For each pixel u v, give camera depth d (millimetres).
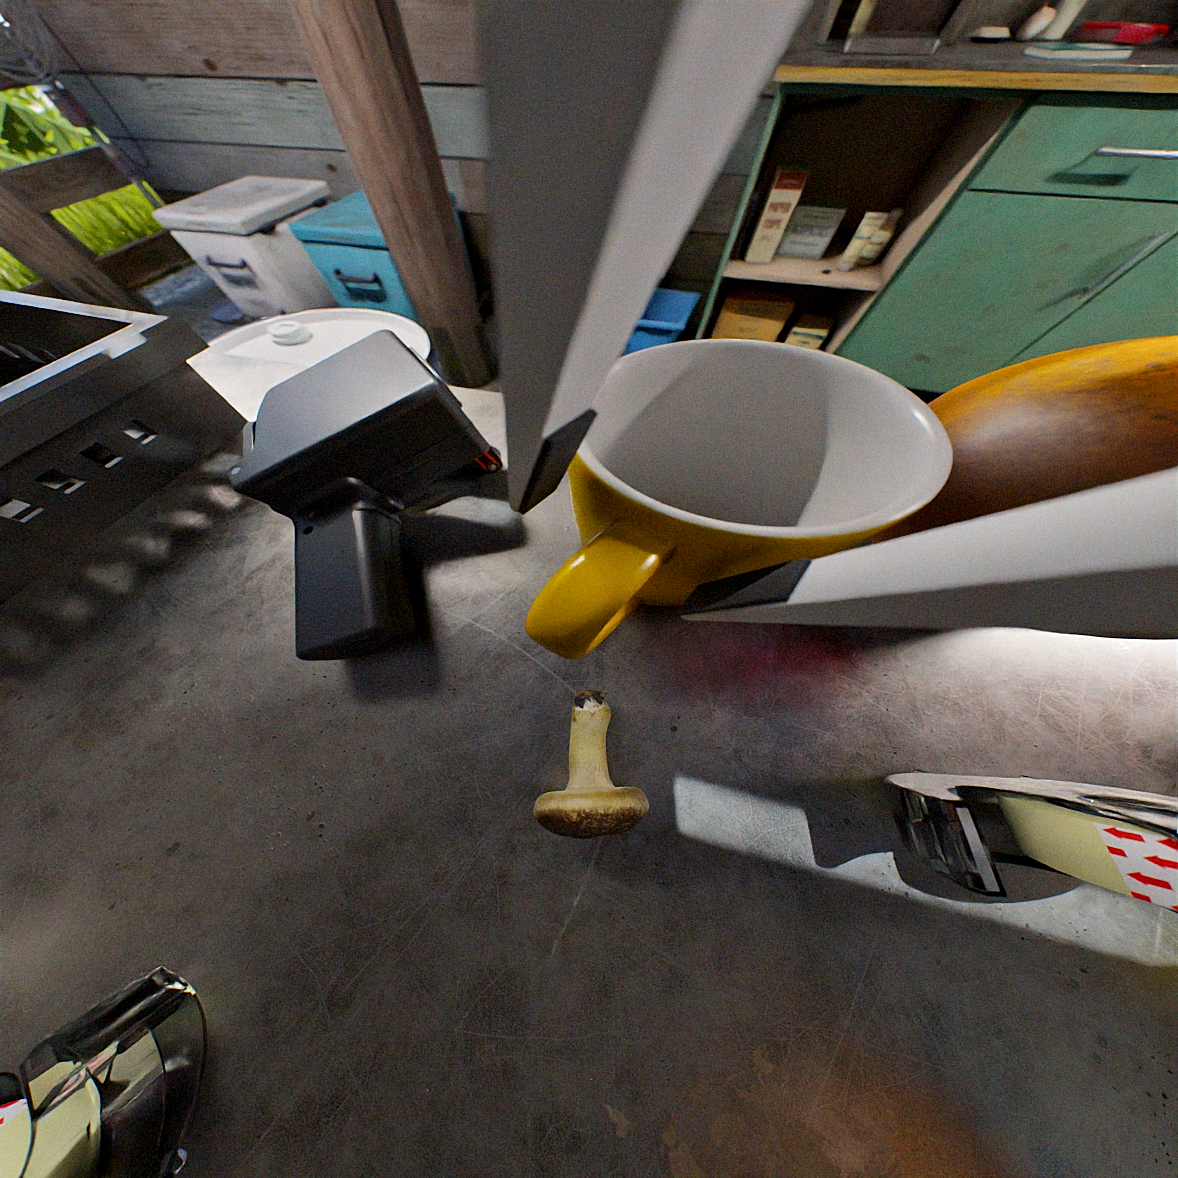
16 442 148
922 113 1069
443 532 191
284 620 166
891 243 1212
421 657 157
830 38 950
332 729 142
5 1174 82
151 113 1503
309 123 1419
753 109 1142
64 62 1412
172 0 1201
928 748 138
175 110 1475
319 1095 97
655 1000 105
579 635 69
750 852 122
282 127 1449
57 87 1241
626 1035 102
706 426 123
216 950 111
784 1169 90
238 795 131
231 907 116
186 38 1276
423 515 196
